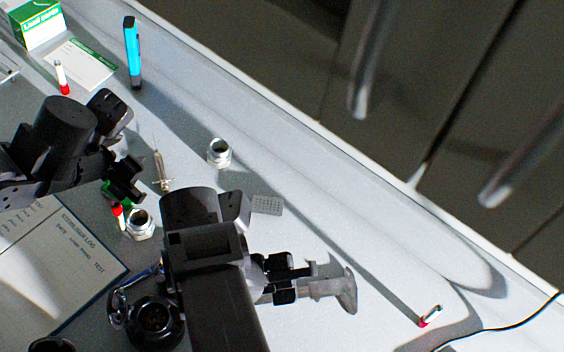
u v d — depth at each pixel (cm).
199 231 47.5
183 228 53.0
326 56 24.3
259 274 61.1
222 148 93.4
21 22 96.1
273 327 78.8
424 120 23.0
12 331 72.7
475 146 22.1
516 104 19.5
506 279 76.7
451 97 21.2
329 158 85.5
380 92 21.8
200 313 40.5
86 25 106.9
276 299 63.3
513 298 78.4
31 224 81.7
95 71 100.3
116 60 102.7
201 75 93.6
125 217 85.3
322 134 86.2
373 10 16.1
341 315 81.0
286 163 94.7
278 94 28.3
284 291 63.1
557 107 14.1
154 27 94.7
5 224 81.1
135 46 90.3
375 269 85.8
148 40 97.3
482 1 17.7
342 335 79.4
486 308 84.4
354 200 88.6
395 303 83.1
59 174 59.4
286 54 25.9
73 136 57.3
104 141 76.0
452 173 23.9
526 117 19.5
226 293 42.2
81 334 74.6
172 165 91.6
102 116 64.0
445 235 79.4
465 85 20.6
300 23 24.0
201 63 91.5
